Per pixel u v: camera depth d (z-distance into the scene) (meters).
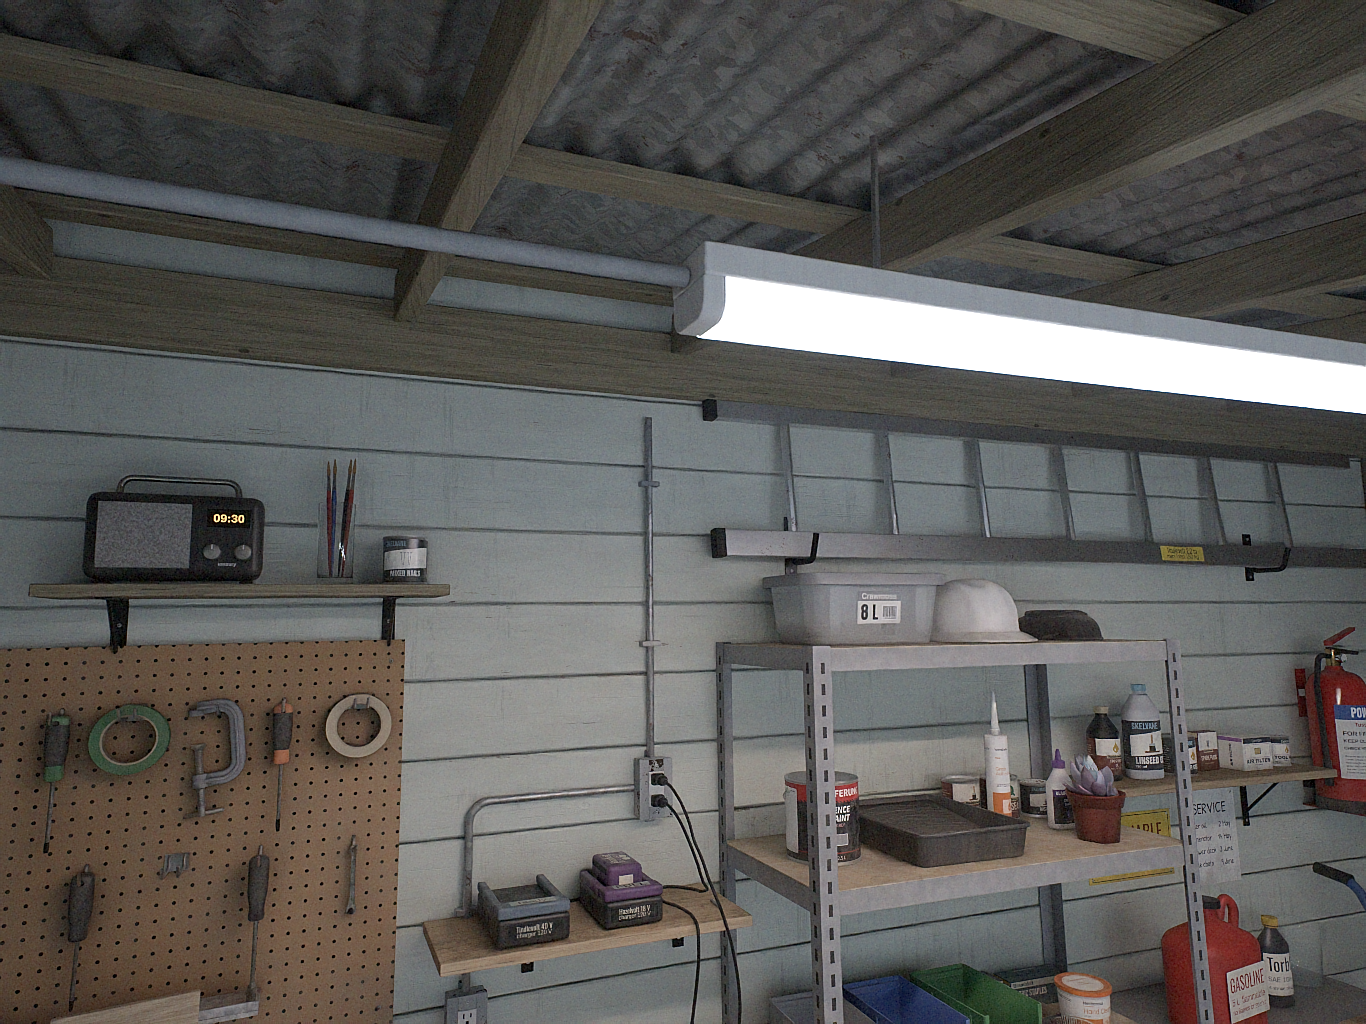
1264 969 2.127
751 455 2.104
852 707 2.134
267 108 1.052
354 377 1.778
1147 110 0.875
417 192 1.421
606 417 1.974
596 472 1.951
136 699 1.559
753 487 2.096
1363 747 2.551
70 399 1.593
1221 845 2.536
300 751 1.646
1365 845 2.762
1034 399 2.408
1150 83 0.874
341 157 1.252
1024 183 1.020
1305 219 1.381
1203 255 1.553
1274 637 2.718
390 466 1.786
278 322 1.699
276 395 1.720
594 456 1.953
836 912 1.587
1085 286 1.770
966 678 2.271
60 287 1.572
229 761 1.602
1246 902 2.550
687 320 0.787
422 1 0.868
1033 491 2.424
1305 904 2.637
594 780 1.875
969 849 1.770
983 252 1.481
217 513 1.553
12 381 1.565
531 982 1.784
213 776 1.571
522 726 1.830
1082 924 2.324
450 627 1.796
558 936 1.588
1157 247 1.526
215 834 1.582
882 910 2.105
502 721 1.816
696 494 2.038
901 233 1.229
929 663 1.724
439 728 1.768
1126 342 0.940
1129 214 1.387
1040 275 1.745
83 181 0.612
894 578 1.813
